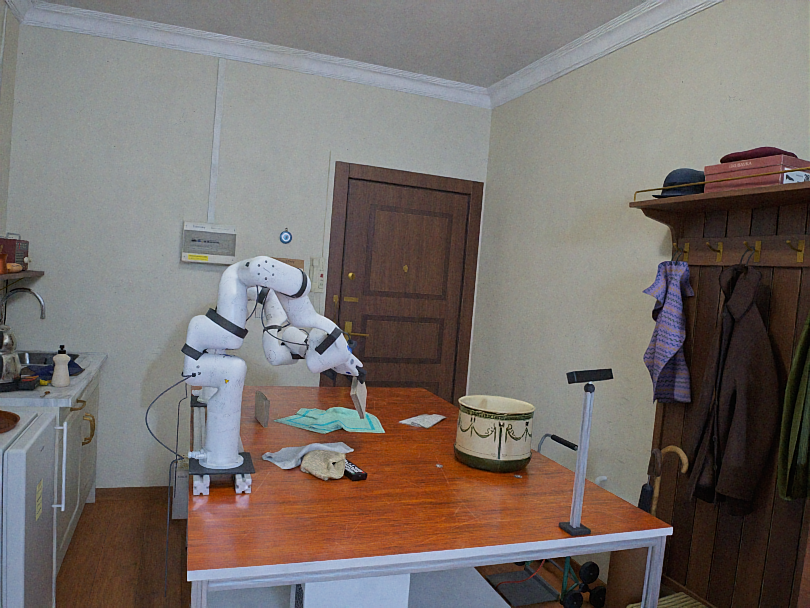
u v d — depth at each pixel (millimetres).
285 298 1778
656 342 2427
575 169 3239
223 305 1672
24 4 3041
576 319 3163
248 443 2065
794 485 1806
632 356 2752
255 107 3624
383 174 3929
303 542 1347
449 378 4232
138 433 3534
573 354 3170
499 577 2930
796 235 1989
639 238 2751
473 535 1458
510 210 3871
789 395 1859
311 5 2958
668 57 2625
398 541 1393
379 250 3969
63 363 2461
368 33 3263
